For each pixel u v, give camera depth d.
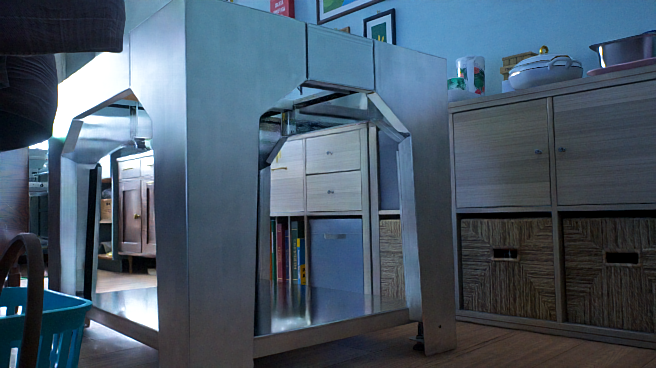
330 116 1.935
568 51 2.029
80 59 5.168
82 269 1.890
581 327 1.577
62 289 1.716
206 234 1.033
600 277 1.566
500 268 1.778
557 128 1.640
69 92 1.644
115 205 3.805
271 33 1.155
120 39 0.448
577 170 1.595
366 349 1.521
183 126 1.026
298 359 1.433
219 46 1.072
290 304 1.540
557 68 1.702
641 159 1.475
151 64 1.151
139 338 1.316
